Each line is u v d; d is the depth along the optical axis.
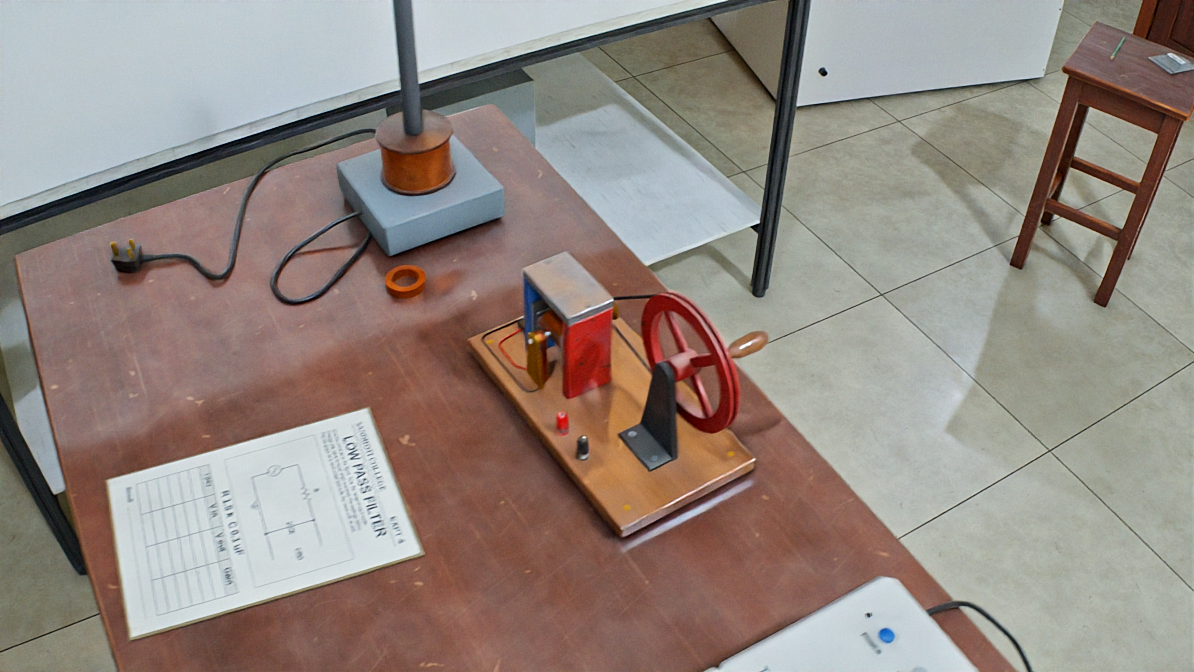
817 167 3.116
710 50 3.605
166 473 1.125
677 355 1.082
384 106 1.783
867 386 2.482
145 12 1.442
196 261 1.376
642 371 1.223
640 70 3.497
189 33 1.499
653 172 2.688
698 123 3.271
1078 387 2.485
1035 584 2.081
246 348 1.271
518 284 1.362
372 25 1.657
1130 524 2.187
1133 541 2.154
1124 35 2.520
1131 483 2.269
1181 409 2.433
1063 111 2.468
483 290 1.352
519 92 2.437
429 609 1.018
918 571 1.055
